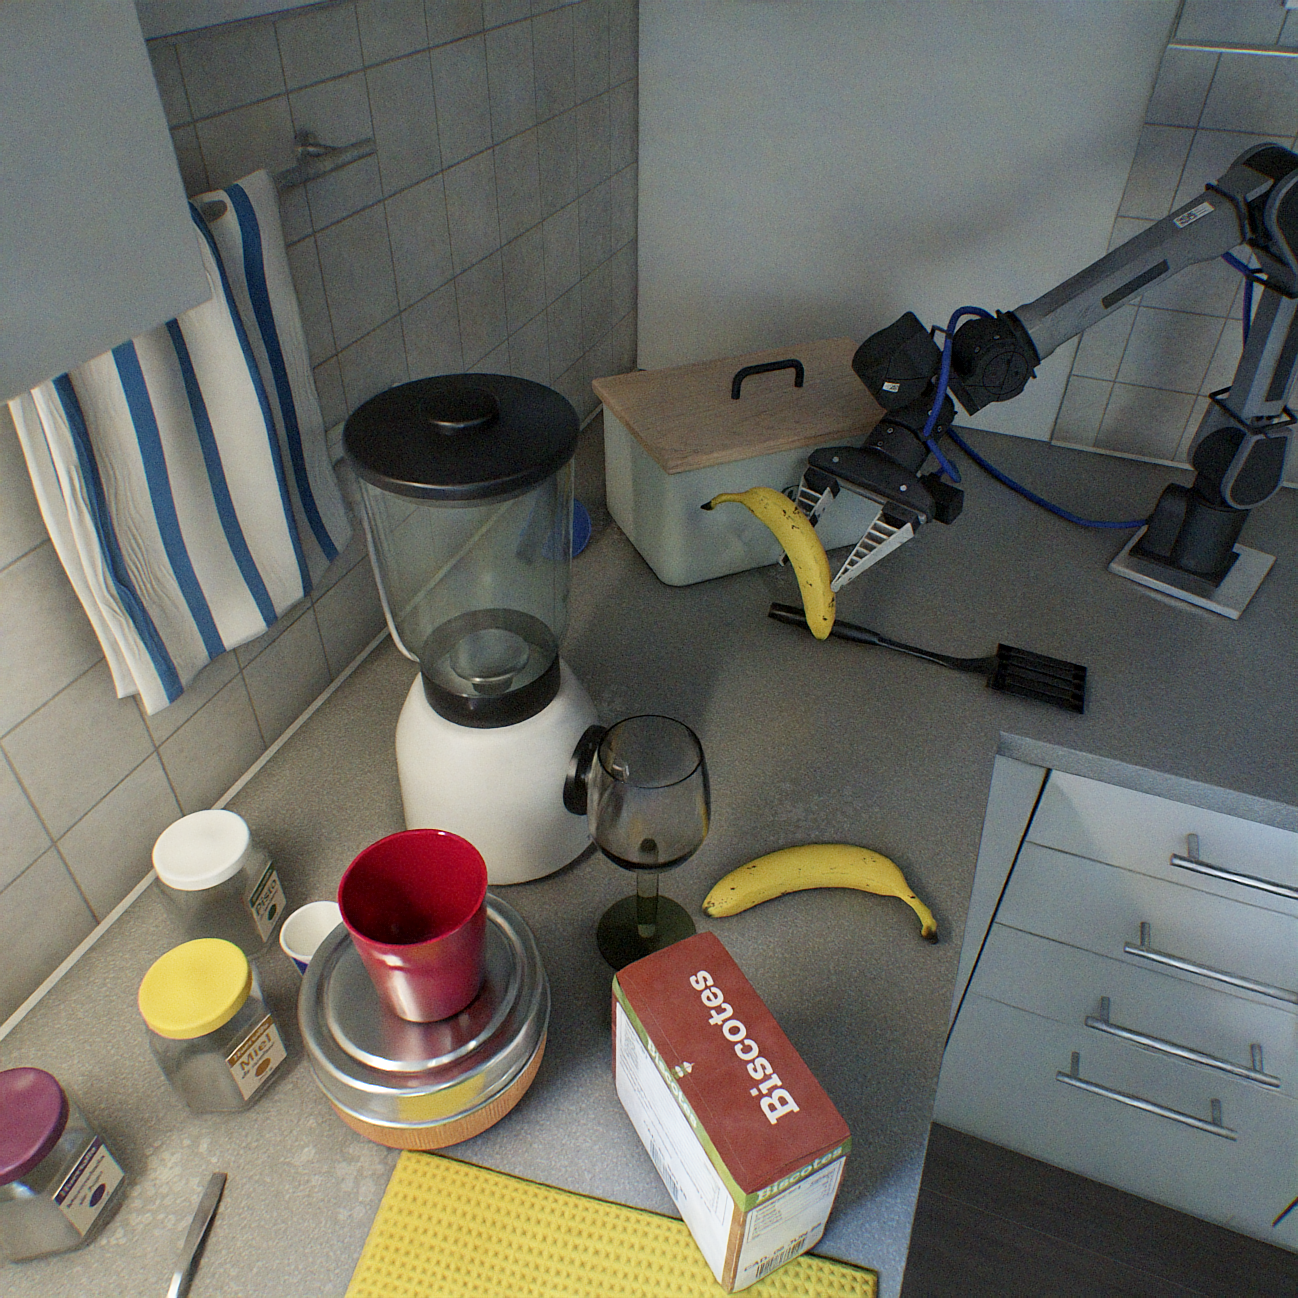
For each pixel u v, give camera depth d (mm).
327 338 856
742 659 1033
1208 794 913
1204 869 961
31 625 650
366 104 831
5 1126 561
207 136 687
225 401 688
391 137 871
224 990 627
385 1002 623
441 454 601
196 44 661
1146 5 1089
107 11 244
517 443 613
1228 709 985
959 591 1129
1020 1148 1537
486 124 1005
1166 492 1133
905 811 878
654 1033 574
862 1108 676
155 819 802
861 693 995
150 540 658
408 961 570
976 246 1293
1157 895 1058
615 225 1358
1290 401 1259
